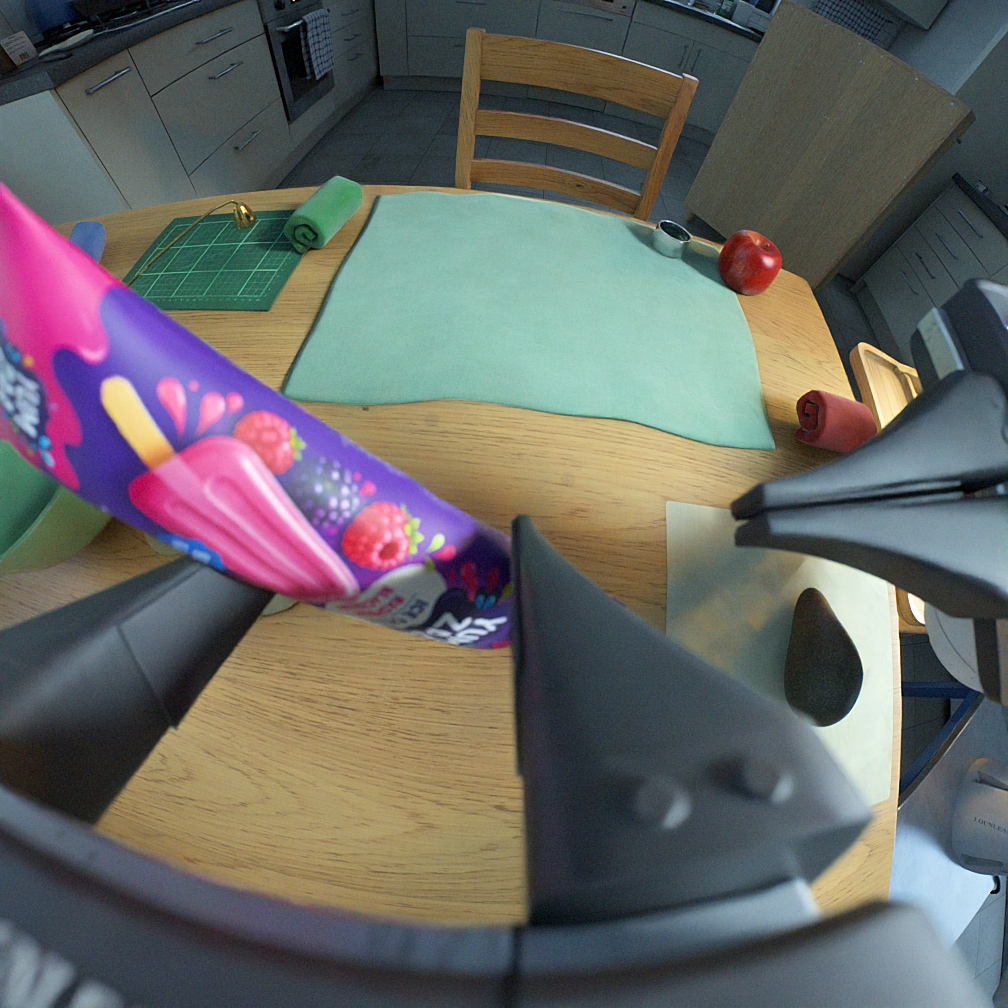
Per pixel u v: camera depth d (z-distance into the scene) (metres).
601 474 0.311
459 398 0.314
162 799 0.185
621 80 0.452
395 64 1.868
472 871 0.203
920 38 1.155
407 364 0.322
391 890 0.191
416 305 0.347
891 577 0.074
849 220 1.061
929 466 0.063
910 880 0.296
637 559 0.292
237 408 0.053
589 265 0.393
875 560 0.069
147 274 0.336
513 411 0.321
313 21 1.028
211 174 1.007
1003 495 0.057
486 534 0.102
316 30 1.076
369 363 0.319
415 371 0.320
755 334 0.398
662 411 0.331
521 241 0.395
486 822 0.218
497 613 0.105
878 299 1.589
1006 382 0.062
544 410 0.321
